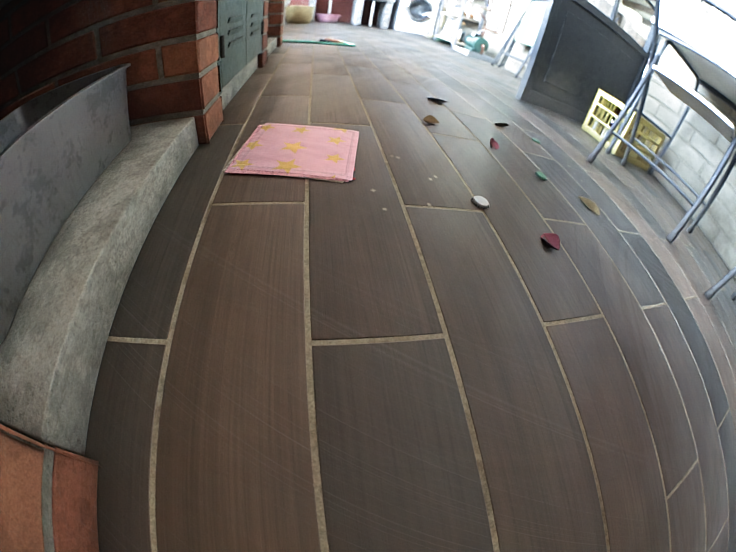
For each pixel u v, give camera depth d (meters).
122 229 0.257
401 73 1.046
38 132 0.153
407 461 0.206
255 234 0.341
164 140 0.364
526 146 0.699
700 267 0.537
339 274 0.319
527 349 0.286
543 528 0.165
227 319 0.266
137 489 0.152
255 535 0.154
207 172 0.416
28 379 0.128
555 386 0.259
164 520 0.143
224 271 0.301
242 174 0.420
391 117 0.647
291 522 0.165
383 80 0.907
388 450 0.211
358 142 0.529
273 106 0.622
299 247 0.336
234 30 0.485
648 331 0.325
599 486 0.185
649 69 0.489
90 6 0.198
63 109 0.181
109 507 0.133
